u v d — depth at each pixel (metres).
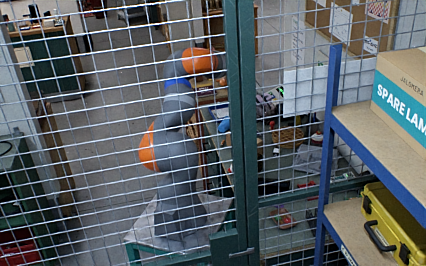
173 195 1.729
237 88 1.161
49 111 3.181
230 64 1.121
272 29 6.885
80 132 4.434
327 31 2.105
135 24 7.706
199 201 1.847
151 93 5.129
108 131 4.409
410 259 1.067
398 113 1.008
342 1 1.905
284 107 1.260
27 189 2.567
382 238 1.197
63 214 3.212
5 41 2.388
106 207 3.366
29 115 2.630
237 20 1.077
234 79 1.146
